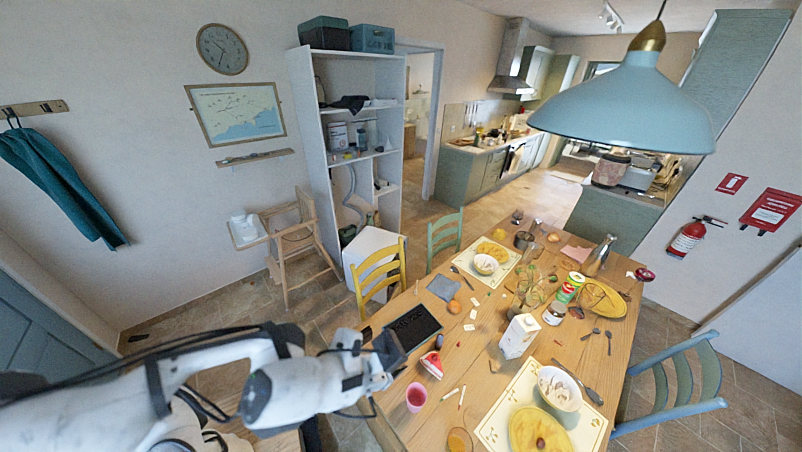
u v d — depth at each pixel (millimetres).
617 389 788
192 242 1715
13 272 1031
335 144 2046
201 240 1751
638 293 1160
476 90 3214
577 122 475
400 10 1979
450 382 825
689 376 805
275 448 701
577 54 3873
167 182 1464
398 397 785
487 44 2938
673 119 394
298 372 329
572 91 524
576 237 1596
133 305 1624
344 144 2105
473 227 2989
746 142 1242
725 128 1299
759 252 1329
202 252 1793
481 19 2669
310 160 1926
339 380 362
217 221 1770
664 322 1788
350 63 1908
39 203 1126
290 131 1838
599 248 1149
